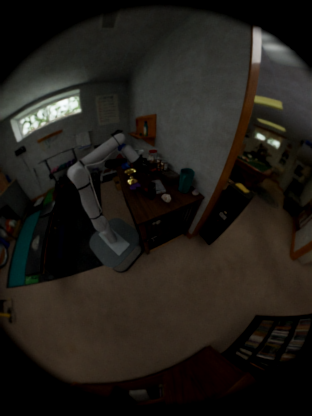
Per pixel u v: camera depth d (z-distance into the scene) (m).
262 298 0.589
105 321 0.525
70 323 0.385
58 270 0.761
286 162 2.428
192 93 0.466
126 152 0.549
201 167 0.738
